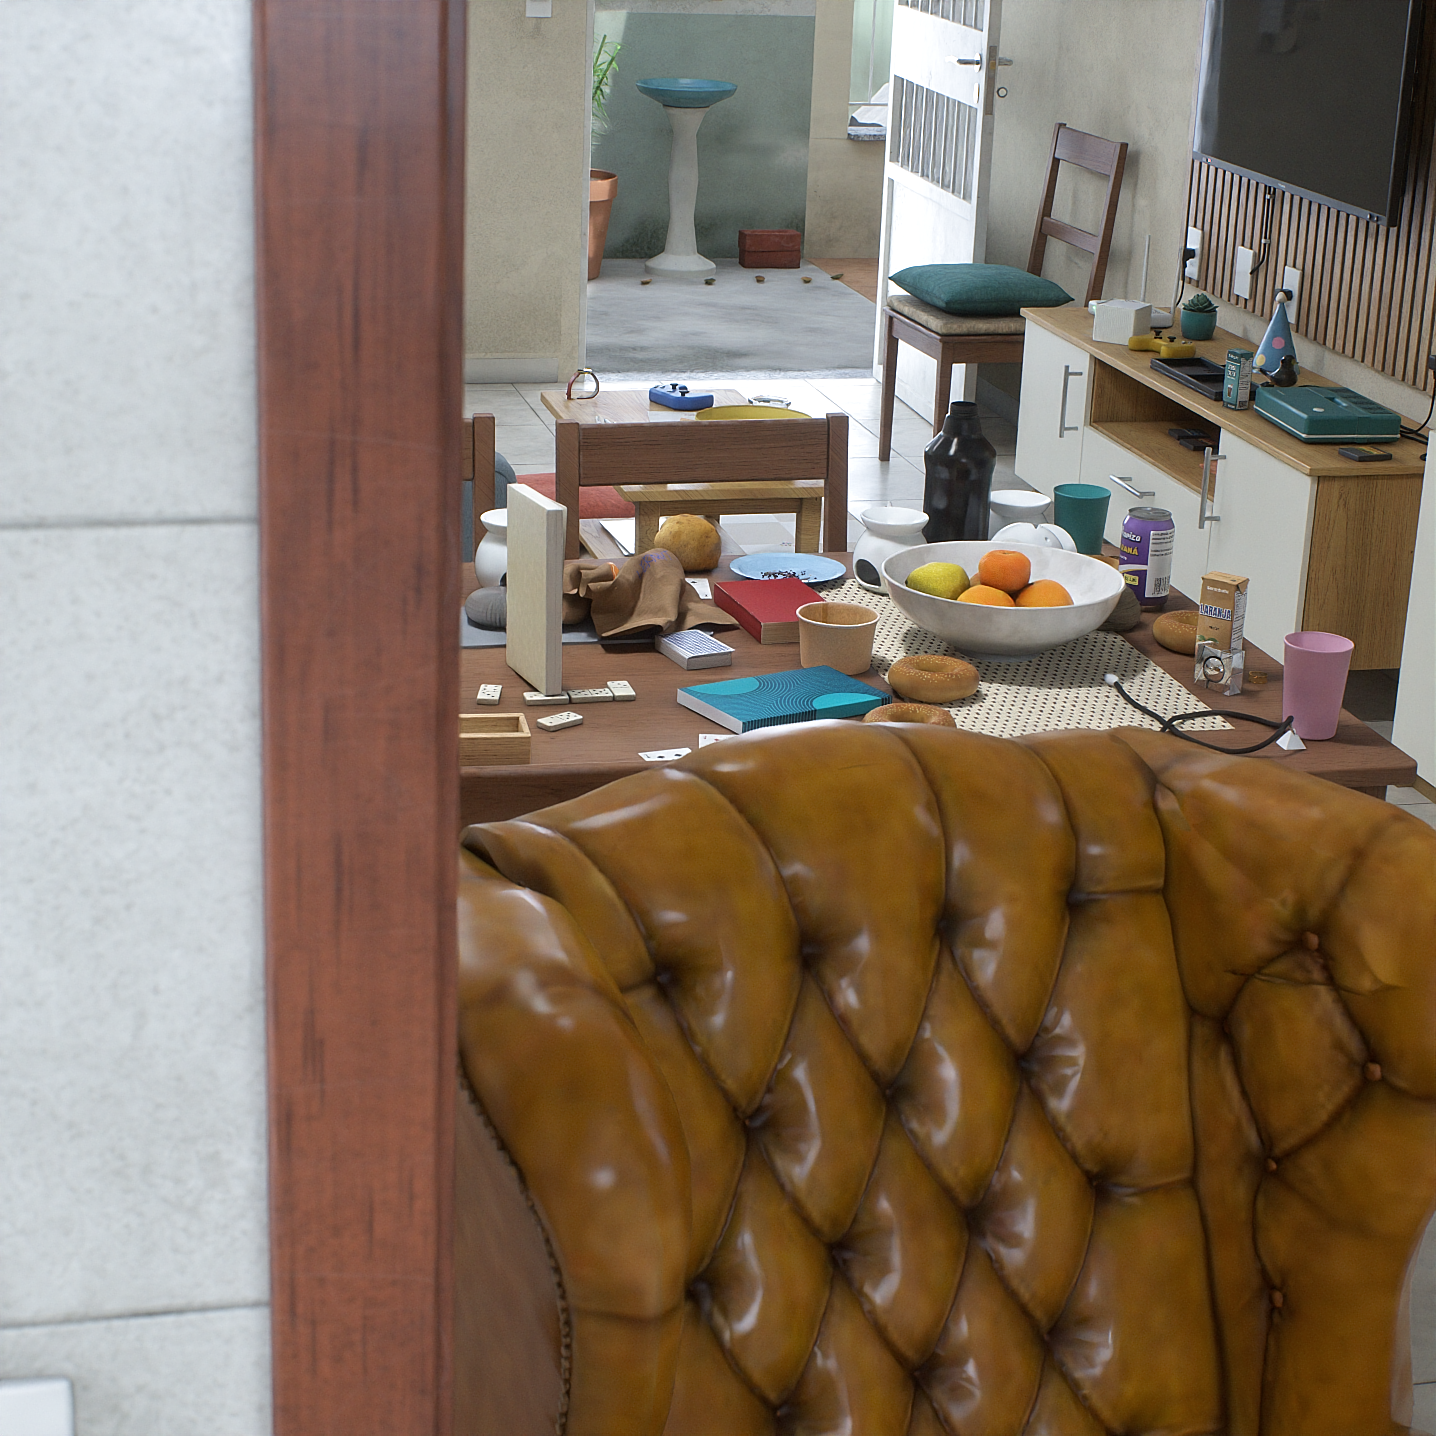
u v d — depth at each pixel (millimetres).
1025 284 7094
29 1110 983
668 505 5470
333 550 931
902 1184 1879
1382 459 5296
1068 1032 1946
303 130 884
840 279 10161
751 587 3450
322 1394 1034
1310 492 5253
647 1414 1587
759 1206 1826
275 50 874
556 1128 1514
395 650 947
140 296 901
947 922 1918
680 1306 1570
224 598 940
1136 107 7024
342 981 982
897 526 3494
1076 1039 1948
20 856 952
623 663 3225
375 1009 988
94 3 869
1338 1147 1904
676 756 2927
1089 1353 1963
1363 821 1895
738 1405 1819
